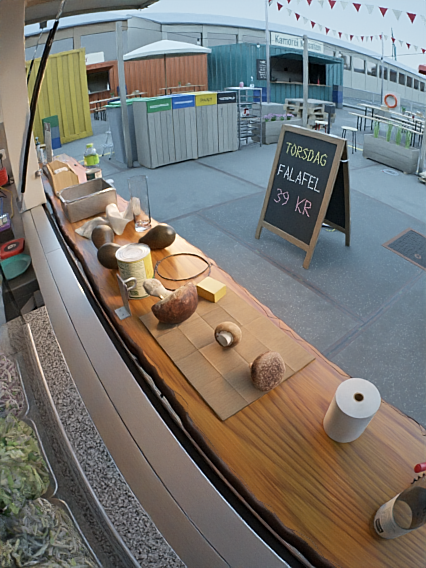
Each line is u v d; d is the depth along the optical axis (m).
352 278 2.321
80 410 0.476
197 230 2.958
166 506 0.354
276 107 8.319
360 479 0.379
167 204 3.464
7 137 0.979
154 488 0.376
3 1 0.610
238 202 3.444
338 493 0.367
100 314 0.684
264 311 0.692
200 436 0.467
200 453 0.425
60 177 1.295
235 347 0.609
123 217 1.030
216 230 2.947
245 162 4.668
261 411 0.499
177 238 0.952
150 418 0.471
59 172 1.281
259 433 0.466
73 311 0.675
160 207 3.409
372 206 3.405
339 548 0.292
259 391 0.527
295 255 2.586
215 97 4.451
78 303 0.696
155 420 0.468
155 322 0.668
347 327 1.920
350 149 5.662
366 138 4.962
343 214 2.509
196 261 0.851
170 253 0.887
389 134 4.708
